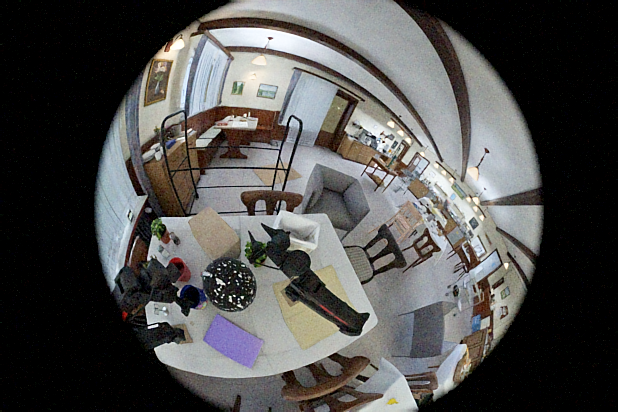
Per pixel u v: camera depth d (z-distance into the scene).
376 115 4.127
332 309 0.299
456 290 1.526
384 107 3.275
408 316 1.203
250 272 0.356
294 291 0.408
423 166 8.633
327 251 0.771
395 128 4.861
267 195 0.882
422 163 8.676
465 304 1.532
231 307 0.242
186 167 1.008
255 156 2.631
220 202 1.488
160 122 0.456
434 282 1.887
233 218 0.667
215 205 1.420
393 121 3.481
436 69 0.391
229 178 1.859
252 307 0.403
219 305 0.226
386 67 1.020
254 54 1.381
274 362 0.244
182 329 0.141
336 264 0.727
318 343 0.371
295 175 2.628
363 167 5.066
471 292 2.076
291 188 2.289
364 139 4.746
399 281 1.662
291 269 0.289
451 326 0.982
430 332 0.576
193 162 1.189
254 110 2.735
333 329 0.441
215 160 2.023
